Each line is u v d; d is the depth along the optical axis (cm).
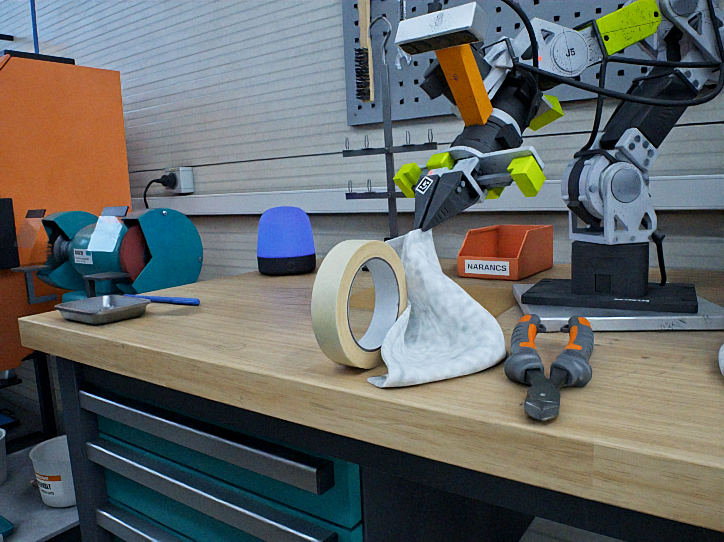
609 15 58.0
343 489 53.4
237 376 51.2
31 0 202.1
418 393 42.6
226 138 161.9
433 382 44.8
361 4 124.1
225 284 97.4
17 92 139.4
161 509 72.4
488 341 47.3
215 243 170.9
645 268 61.0
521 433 36.1
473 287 84.1
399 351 49.6
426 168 60.8
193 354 55.5
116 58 186.8
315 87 141.2
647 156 60.5
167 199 174.8
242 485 62.0
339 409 44.7
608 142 64.3
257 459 56.5
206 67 162.5
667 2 58.4
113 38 186.3
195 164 171.2
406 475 47.5
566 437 34.4
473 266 92.0
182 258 113.7
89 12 192.5
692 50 60.9
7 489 176.7
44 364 208.9
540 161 51.2
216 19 157.6
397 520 60.1
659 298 60.1
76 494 80.4
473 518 77.0
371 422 43.0
